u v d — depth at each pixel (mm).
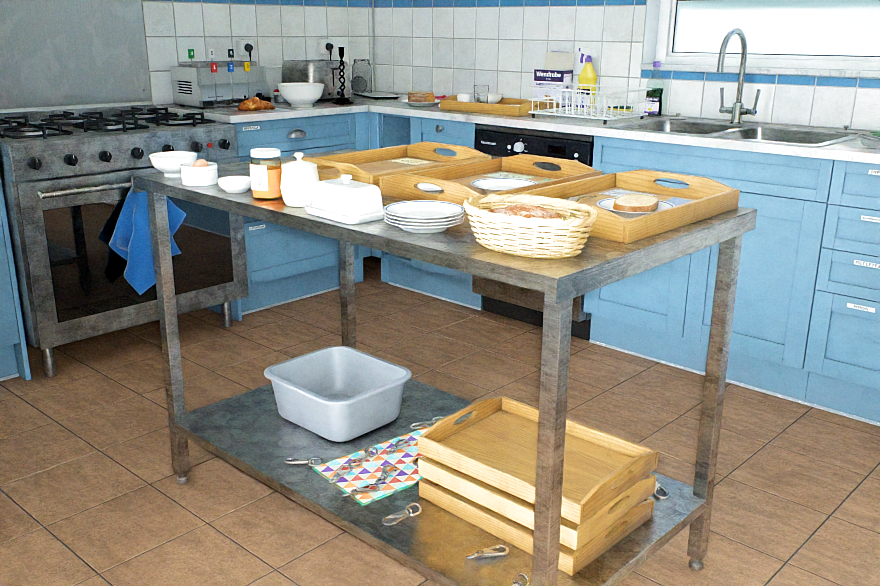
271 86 4418
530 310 3853
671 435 2833
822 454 2722
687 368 3364
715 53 3682
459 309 4062
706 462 2046
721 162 3031
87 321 3238
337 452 2280
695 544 2118
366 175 2038
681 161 3132
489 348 3575
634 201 1779
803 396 3075
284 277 4095
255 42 4296
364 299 4197
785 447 2763
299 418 2398
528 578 1754
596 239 1620
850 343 2867
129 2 3795
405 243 1595
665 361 3425
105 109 3762
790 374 3089
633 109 3846
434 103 4070
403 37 4700
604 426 2891
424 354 3505
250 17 4246
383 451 2281
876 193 2713
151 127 3431
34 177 3001
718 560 2178
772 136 3272
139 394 3115
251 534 2268
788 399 3113
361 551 2198
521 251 1484
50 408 2997
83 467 2604
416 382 2727
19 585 2067
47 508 2387
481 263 1477
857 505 2437
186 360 3425
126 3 3786
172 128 3408
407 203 1746
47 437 2790
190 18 4016
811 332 2939
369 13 4792
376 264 4809
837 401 2997
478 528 1943
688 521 2015
